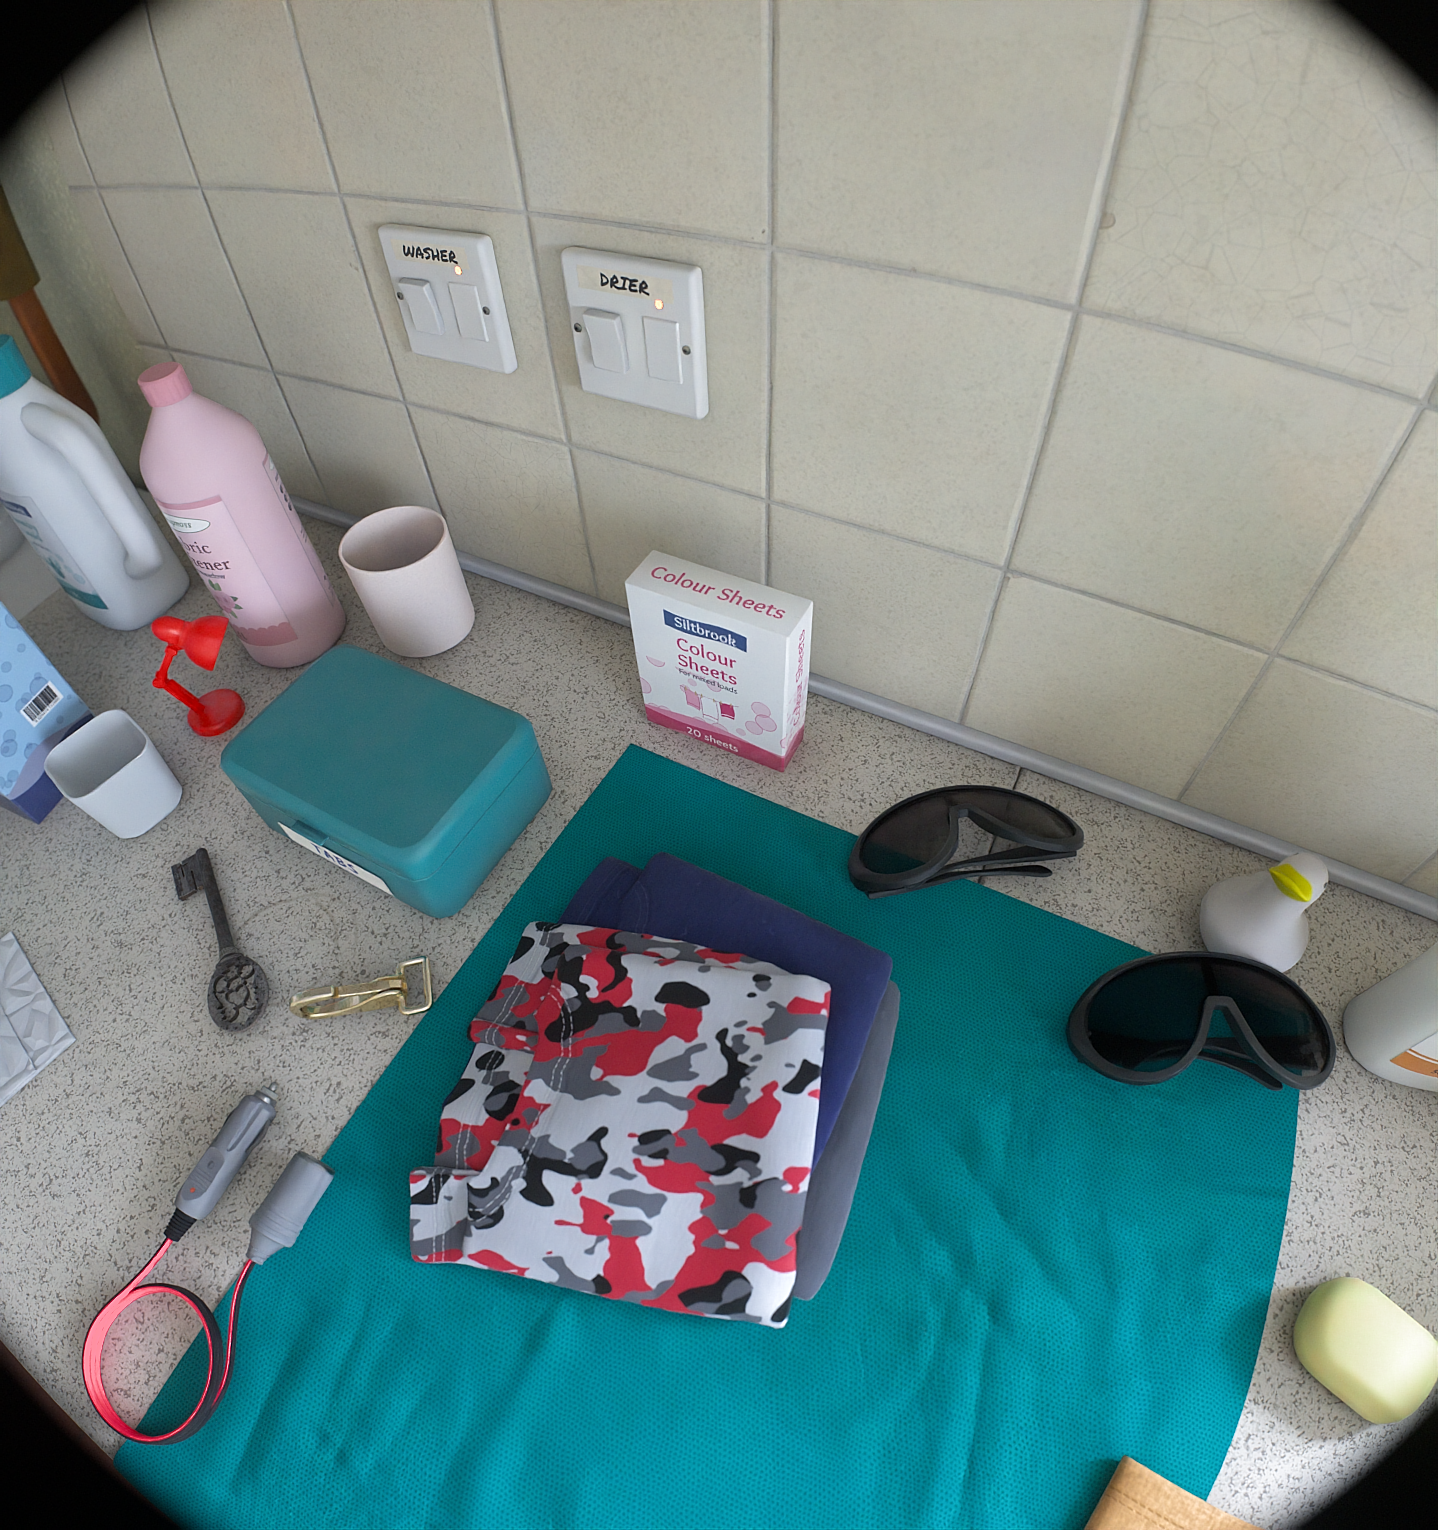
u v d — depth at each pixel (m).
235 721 0.603
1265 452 0.354
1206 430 0.360
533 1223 0.377
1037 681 0.516
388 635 0.624
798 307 0.410
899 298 0.384
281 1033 0.459
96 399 0.830
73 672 0.646
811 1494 0.324
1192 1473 0.318
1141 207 0.308
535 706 0.610
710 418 0.486
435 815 0.461
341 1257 0.386
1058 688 0.512
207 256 0.576
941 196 0.341
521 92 0.386
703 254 0.412
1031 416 0.396
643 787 0.562
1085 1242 0.385
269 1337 0.361
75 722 0.562
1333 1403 0.329
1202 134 0.278
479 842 0.493
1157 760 0.515
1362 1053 0.424
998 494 0.436
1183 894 0.504
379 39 0.391
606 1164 0.380
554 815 0.550
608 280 0.434
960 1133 0.421
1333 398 0.323
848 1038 0.418
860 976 0.435
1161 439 0.373
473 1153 0.399
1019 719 0.546
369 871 0.488
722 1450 0.336
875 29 0.302
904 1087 0.436
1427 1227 0.375
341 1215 0.398
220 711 0.602
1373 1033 0.415
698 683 0.536
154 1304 0.368
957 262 0.359
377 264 0.512
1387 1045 0.407
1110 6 0.261
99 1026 0.459
